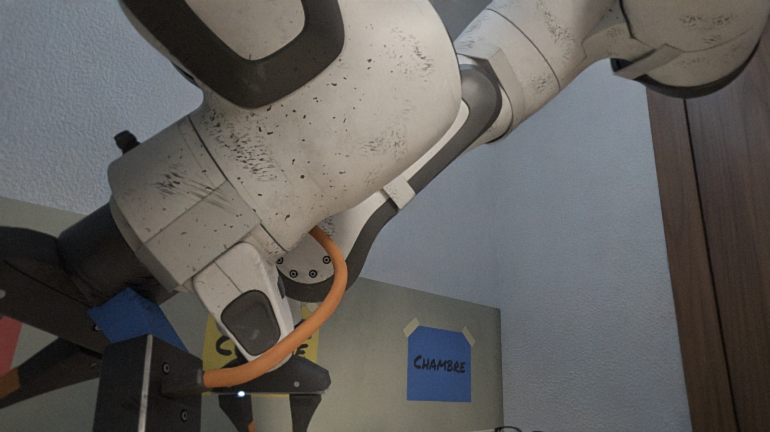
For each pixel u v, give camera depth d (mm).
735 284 965
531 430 1190
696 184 1050
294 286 435
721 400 931
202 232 234
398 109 248
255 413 816
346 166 248
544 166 1339
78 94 732
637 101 1202
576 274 1203
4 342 620
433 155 436
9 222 647
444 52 252
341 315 971
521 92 464
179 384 214
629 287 1111
